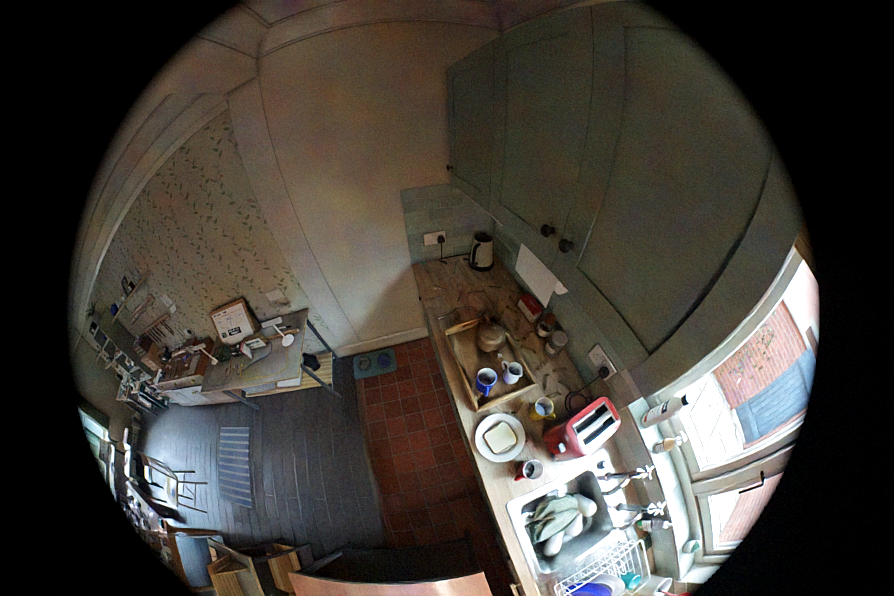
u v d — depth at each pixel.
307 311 1.418
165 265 0.604
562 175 0.358
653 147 0.141
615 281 0.326
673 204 0.156
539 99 0.295
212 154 0.426
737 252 0.071
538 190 0.466
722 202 0.072
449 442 1.473
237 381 1.001
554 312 0.990
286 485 1.111
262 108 0.415
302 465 1.268
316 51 0.300
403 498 1.173
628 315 0.309
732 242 0.077
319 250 1.157
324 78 0.443
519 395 0.831
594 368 0.759
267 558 0.350
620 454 0.575
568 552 0.372
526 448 0.680
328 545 0.810
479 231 1.395
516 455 0.650
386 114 0.700
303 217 0.966
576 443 0.515
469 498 1.165
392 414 1.634
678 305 0.195
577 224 0.376
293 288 1.281
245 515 0.759
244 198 0.716
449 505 1.135
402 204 1.115
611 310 0.345
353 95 0.571
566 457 0.542
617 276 0.318
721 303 0.111
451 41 0.419
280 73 0.314
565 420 0.594
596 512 0.483
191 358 1.043
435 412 1.642
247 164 0.592
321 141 0.699
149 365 0.760
